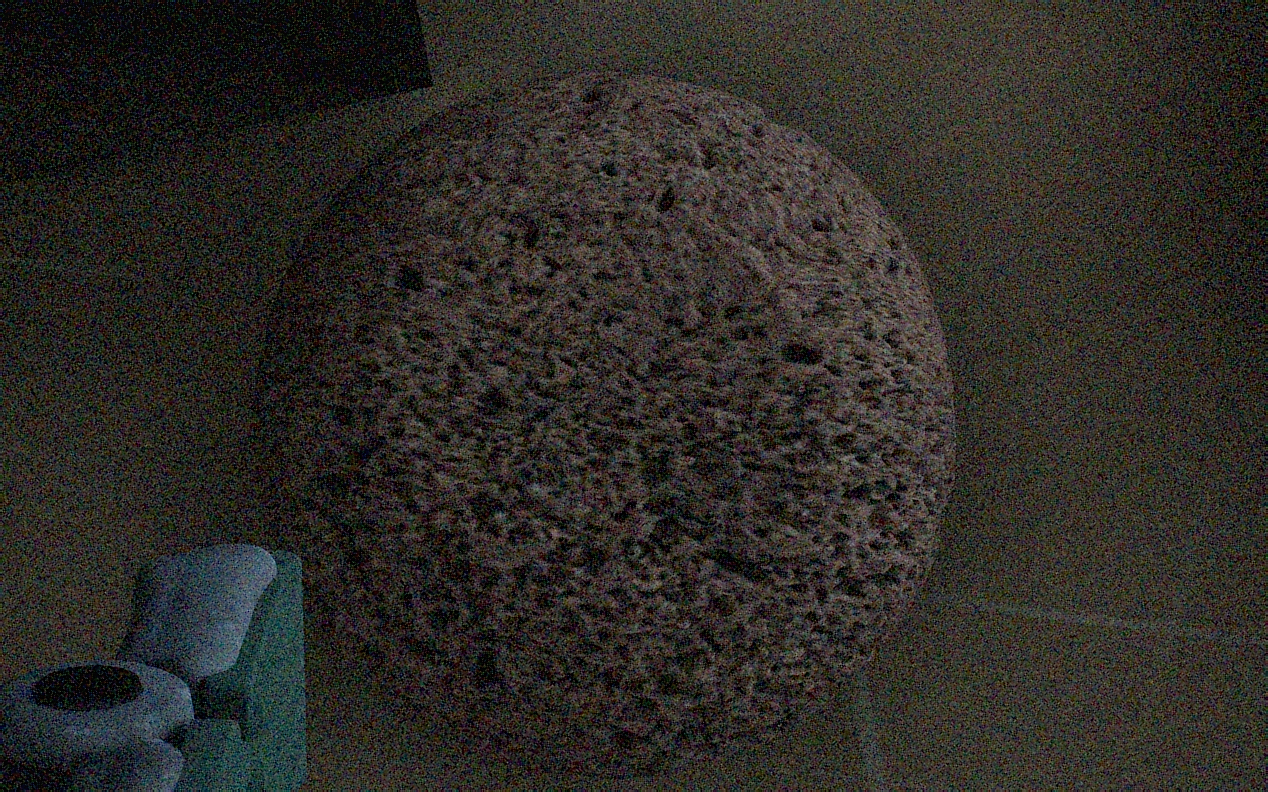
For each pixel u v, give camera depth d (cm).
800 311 34.9
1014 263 40.1
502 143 35.7
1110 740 39.3
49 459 39.6
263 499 36.8
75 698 23.5
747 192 35.2
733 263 35.0
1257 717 39.4
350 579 35.8
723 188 35.2
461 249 35.2
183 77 35.3
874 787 39.2
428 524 35.2
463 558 35.1
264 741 24.8
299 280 36.2
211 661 24.4
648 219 35.1
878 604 35.6
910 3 40.5
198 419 39.7
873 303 35.3
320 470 35.6
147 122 37.0
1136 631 39.5
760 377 35.0
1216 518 39.7
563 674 35.2
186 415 39.7
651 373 35.1
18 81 34.0
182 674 24.3
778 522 34.9
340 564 35.8
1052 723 39.3
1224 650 39.5
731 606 34.9
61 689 23.6
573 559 35.0
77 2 31.6
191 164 40.1
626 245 35.1
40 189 40.0
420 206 35.6
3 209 40.0
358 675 39.3
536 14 40.4
